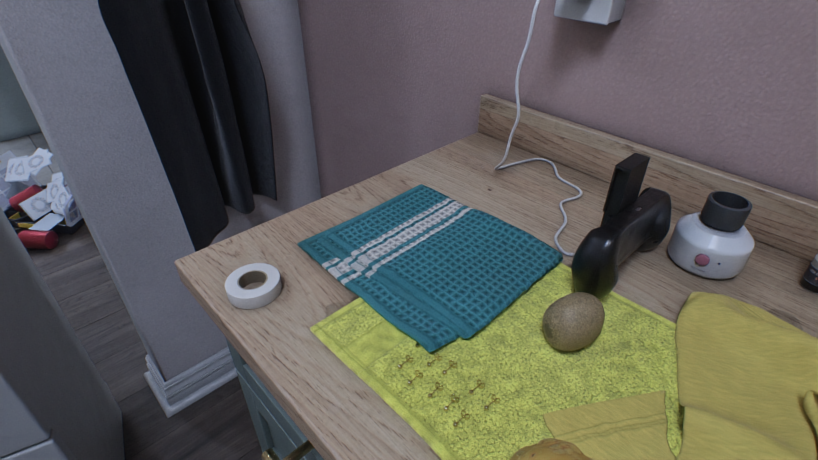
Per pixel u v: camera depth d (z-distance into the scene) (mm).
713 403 344
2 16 704
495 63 700
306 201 1265
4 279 781
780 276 472
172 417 1218
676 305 437
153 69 760
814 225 475
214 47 837
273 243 510
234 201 1054
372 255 475
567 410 338
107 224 936
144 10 728
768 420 328
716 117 515
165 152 813
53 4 738
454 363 370
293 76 1079
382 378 363
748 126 496
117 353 1386
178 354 1190
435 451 318
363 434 330
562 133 645
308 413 343
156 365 1182
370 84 939
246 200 1037
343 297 442
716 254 446
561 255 471
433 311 410
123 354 1383
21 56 738
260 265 458
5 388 680
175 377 1211
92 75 813
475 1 683
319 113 1127
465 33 718
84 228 1904
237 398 1265
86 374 1044
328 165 1195
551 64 634
